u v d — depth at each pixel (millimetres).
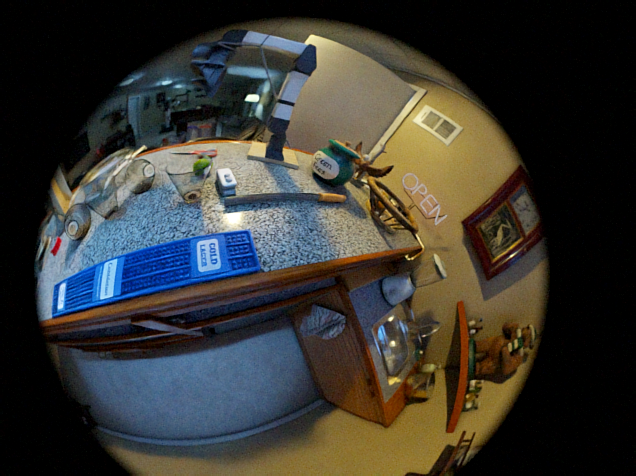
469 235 350
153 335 302
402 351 674
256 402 866
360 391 599
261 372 1003
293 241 288
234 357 986
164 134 2117
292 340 1213
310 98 485
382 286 740
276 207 317
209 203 258
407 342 661
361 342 574
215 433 593
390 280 705
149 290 145
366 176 853
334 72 258
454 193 384
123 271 133
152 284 151
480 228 280
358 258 337
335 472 206
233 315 438
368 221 463
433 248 610
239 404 812
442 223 518
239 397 843
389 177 739
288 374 1064
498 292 213
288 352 1153
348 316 634
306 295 564
